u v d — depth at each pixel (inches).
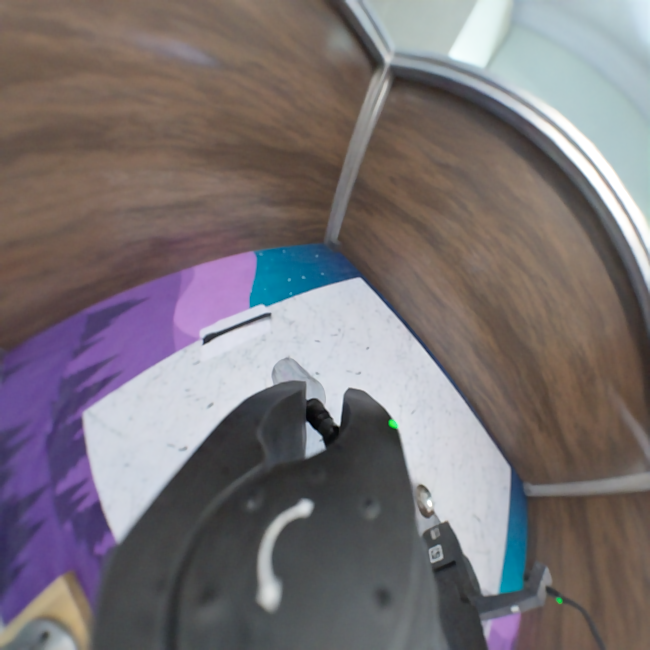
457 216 10.33
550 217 5.72
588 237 4.38
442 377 18.47
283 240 14.58
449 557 4.69
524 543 11.03
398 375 14.73
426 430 13.18
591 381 7.41
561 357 9.21
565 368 9.18
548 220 5.92
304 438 3.76
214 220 6.92
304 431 3.78
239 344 8.11
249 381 7.68
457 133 6.13
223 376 6.76
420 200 11.34
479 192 8.12
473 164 7.07
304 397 3.63
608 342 5.52
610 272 4.04
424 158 8.73
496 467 15.92
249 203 8.42
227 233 8.65
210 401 5.73
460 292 13.93
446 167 8.33
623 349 4.57
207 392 5.79
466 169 7.60
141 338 3.69
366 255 18.68
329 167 11.02
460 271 12.88
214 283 8.50
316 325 12.57
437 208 10.93
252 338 8.83
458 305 14.74
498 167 6.17
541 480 15.17
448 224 11.21
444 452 12.91
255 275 11.29
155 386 3.76
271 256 13.47
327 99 5.13
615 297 4.26
